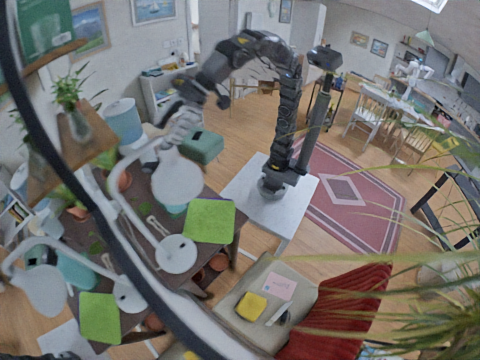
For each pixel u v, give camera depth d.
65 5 0.189
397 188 1.937
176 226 0.724
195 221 0.739
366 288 0.423
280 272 0.913
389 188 1.927
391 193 1.873
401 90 3.043
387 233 1.520
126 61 1.461
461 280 0.080
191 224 0.729
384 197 1.831
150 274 0.576
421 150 1.803
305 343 0.471
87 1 0.732
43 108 0.378
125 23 1.178
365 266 0.533
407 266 1.257
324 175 2.029
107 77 1.402
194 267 0.618
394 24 2.436
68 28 0.247
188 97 0.284
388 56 3.126
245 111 2.911
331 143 2.455
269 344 0.658
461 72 1.736
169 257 0.605
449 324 0.114
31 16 0.124
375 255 0.145
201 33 2.691
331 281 0.707
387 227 1.567
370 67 3.677
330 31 3.750
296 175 0.825
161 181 0.398
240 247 1.476
